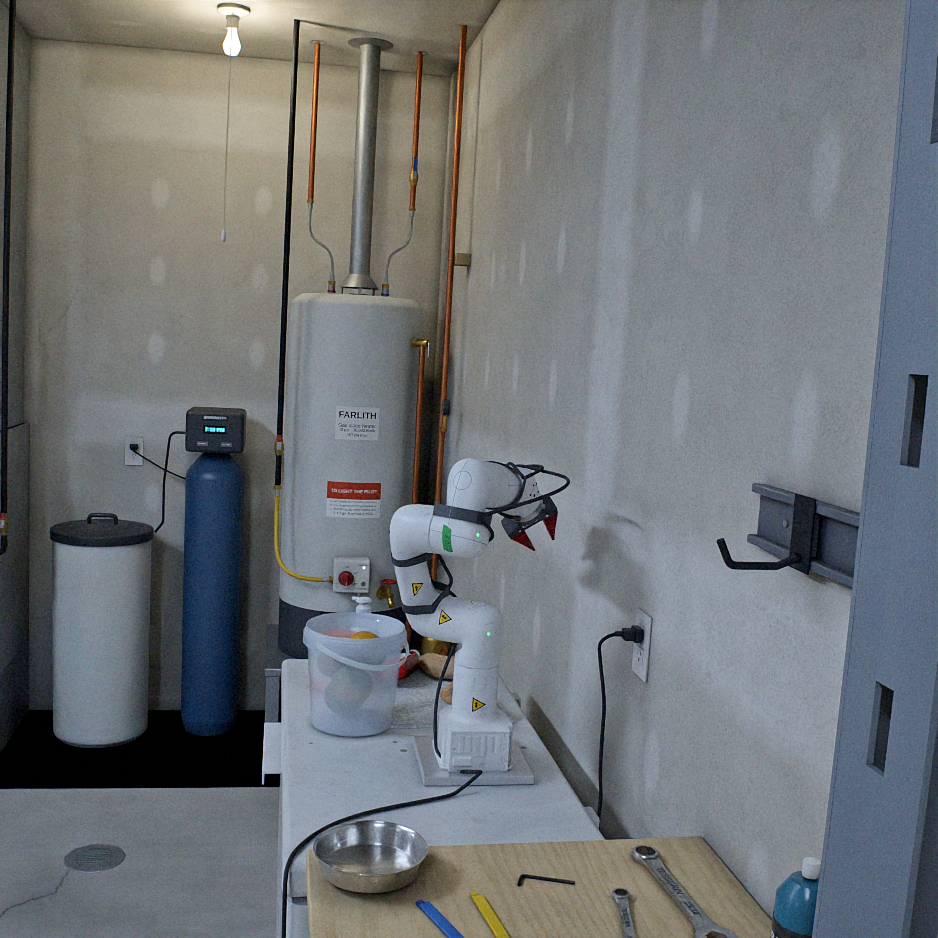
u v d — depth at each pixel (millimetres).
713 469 1530
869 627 257
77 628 3826
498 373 3078
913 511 241
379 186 4232
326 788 1721
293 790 1705
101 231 4064
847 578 1121
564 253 2394
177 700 4349
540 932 1235
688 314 1645
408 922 1241
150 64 4017
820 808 1192
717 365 1529
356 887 1279
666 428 1724
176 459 4225
